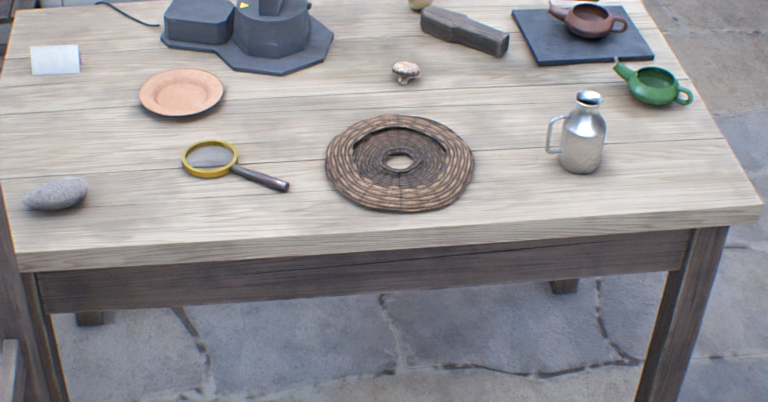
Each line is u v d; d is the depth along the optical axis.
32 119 1.886
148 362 2.505
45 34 2.093
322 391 2.467
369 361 2.537
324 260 1.785
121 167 1.795
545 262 1.854
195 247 1.676
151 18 2.143
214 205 1.733
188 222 1.701
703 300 1.945
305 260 1.780
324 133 1.881
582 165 1.807
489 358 2.554
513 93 1.989
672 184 1.812
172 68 2.014
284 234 1.688
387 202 1.733
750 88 3.437
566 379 2.513
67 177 1.703
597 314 2.677
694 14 3.767
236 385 2.469
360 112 1.929
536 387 2.492
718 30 3.700
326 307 2.661
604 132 1.786
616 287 2.743
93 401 2.410
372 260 1.799
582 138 1.776
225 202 1.739
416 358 2.547
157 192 1.751
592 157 1.801
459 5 2.214
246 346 2.558
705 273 1.904
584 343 2.597
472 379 2.505
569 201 1.770
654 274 2.782
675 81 1.967
